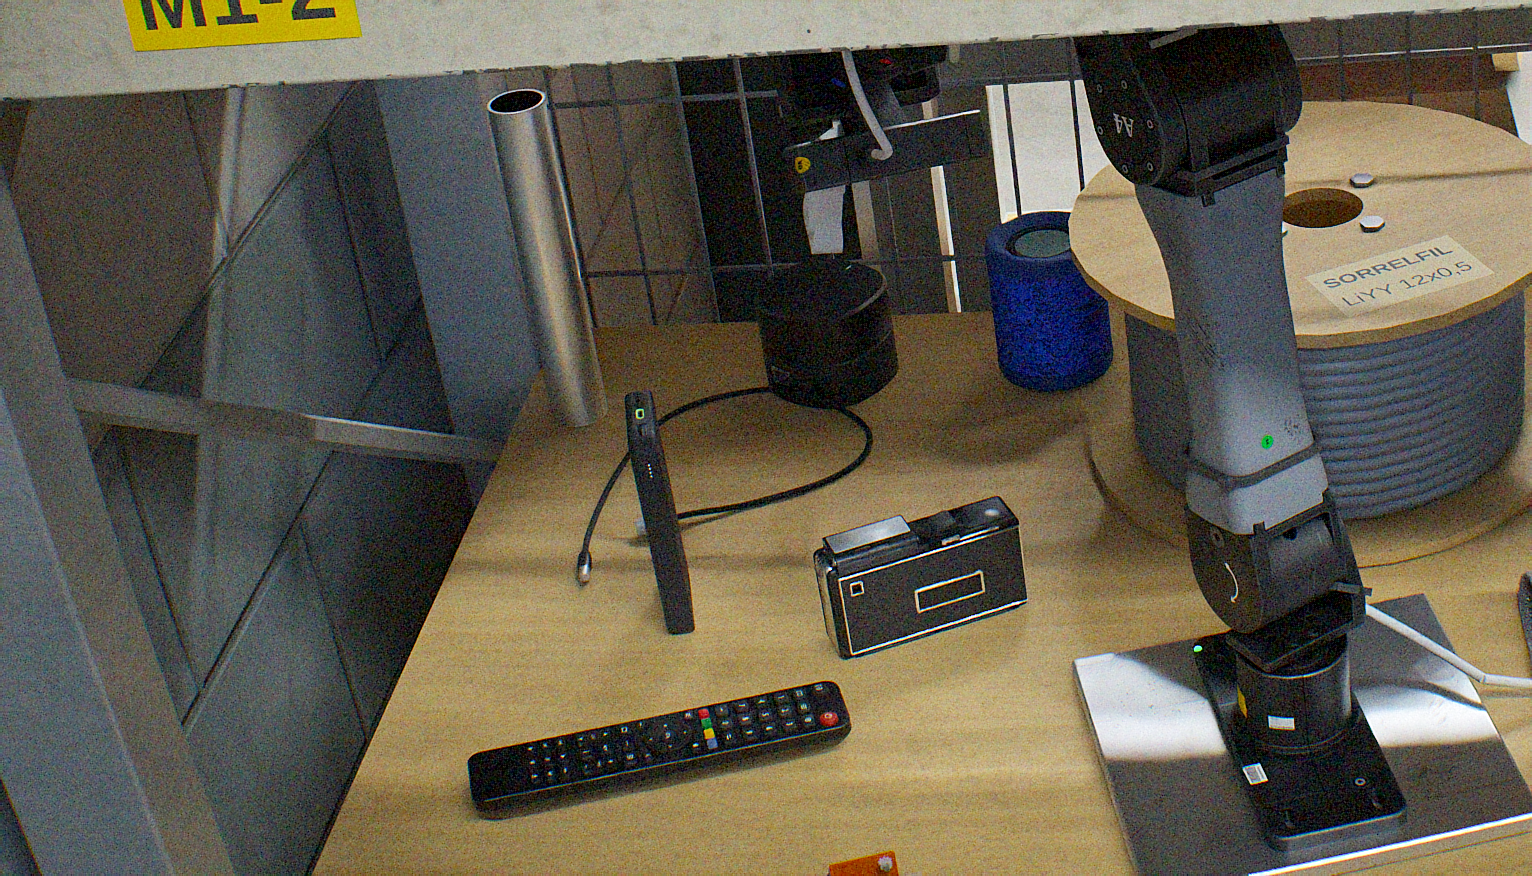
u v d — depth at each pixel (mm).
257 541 1527
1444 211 1532
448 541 1890
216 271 1506
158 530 1385
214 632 1446
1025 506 1579
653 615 1502
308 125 1680
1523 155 1592
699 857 1284
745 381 1763
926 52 1460
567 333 1695
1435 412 1479
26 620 1066
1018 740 1356
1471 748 1285
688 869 1275
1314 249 1505
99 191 1353
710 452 1677
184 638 1403
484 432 1839
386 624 1738
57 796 1111
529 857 1292
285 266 1617
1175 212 1203
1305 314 1432
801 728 1351
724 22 924
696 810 1321
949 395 1719
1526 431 1574
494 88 1760
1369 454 1476
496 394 1825
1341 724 1289
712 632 1480
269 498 1553
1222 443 1239
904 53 1455
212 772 1417
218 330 1500
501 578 1553
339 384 1695
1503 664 1370
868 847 1281
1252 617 1261
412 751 1388
